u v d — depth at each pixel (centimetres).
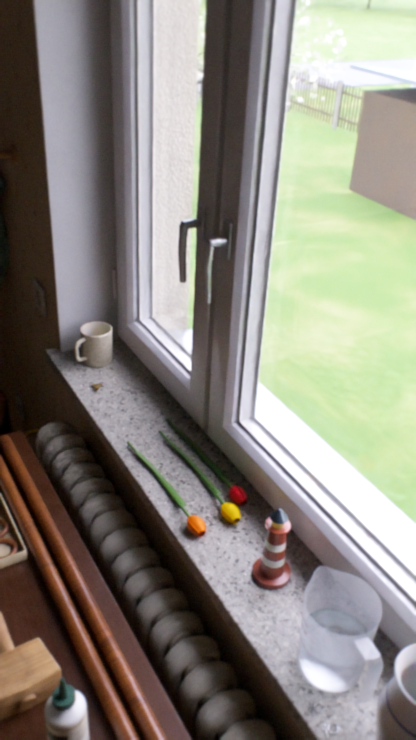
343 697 103.0
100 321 183.8
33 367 214.7
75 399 167.5
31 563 134.4
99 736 106.3
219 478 142.9
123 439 152.3
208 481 140.8
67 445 168.8
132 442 151.5
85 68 150.1
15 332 225.8
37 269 183.8
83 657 115.1
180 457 148.0
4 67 167.2
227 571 122.2
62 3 141.5
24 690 106.4
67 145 156.3
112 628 122.8
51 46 144.5
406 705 84.4
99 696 109.8
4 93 172.4
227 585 119.6
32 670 109.0
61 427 173.8
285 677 105.3
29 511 146.2
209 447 151.4
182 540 127.9
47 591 128.9
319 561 125.2
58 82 148.7
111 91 155.4
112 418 158.6
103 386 169.4
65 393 188.2
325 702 102.2
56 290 172.9
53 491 151.7
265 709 119.7
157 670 128.1
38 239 176.2
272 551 116.6
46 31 142.6
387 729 87.0
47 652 111.9
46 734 106.2
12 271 209.5
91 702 110.9
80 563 135.0
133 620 136.5
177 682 121.5
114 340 188.5
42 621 123.3
